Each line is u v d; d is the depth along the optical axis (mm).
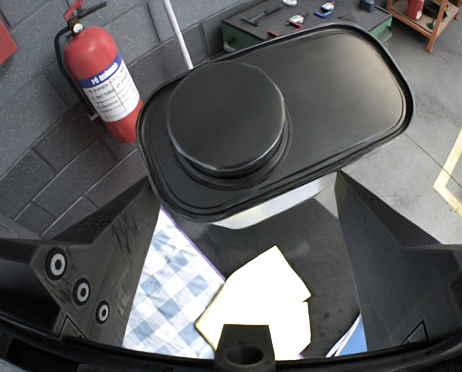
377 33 1001
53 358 61
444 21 1856
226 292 462
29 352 61
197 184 105
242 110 89
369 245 91
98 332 80
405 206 1381
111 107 830
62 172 1057
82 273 73
